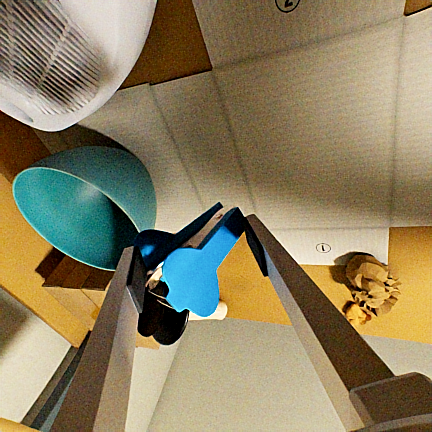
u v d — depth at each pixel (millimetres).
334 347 79
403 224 410
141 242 164
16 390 638
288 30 293
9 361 622
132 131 425
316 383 987
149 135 422
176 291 134
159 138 421
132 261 141
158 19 321
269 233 137
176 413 1032
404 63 288
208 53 327
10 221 590
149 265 163
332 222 440
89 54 270
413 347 993
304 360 1048
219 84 347
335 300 569
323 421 911
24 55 281
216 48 322
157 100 382
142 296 138
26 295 616
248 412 978
